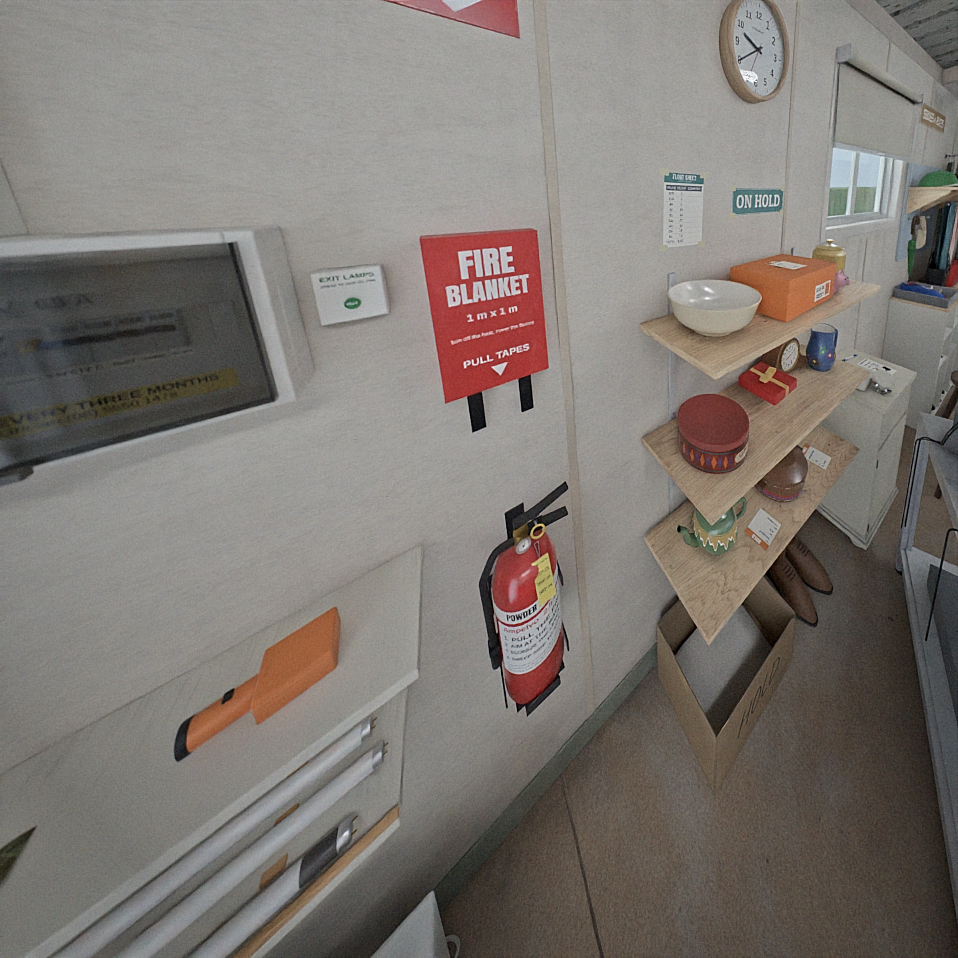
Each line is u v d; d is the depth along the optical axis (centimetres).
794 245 128.6
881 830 80.8
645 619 103.4
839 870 76.0
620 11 68.0
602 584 89.1
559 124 63.5
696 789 86.4
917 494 125.9
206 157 38.1
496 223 58.9
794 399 104.6
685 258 91.0
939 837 79.9
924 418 120.1
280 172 41.9
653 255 83.5
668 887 74.2
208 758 36.4
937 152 244.5
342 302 45.3
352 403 49.8
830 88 128.4
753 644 109.3
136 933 40.1
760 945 68.5
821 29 118.0
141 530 39.1
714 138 91.3
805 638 115.5
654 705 100.6
